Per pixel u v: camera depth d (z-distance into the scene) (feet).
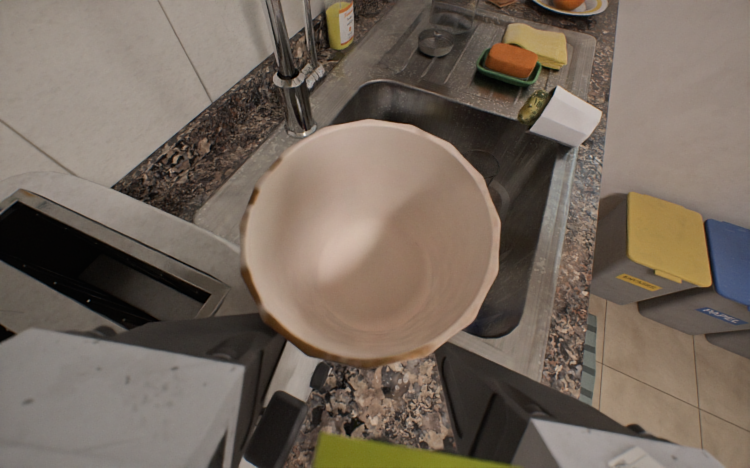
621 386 3.605
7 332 0.680
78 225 0.585
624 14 2.636
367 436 0.923
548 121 1.464
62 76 0.933
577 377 1.019
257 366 0.244
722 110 2.852
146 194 1.305
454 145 2.028
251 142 1.573
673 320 3.808
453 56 2.060
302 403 0.519
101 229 0.581
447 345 0.390
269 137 1.578
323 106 1.723
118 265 0.788
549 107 1.438
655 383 3.628
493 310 1.417
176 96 1.295
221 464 0.193
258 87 1.665
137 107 1.169
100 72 1.017
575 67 1.976
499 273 1.577
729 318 3.322
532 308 1.132
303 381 0.789
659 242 3.348
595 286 3.996
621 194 4.027
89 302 0.534
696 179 3.447
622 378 3.651
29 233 0.653
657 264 3.206
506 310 1.265
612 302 4.145
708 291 3.196
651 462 0.191
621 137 3.455
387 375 1.012
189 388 0.170
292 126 1.527
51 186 0.637
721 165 3.220
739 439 3.350
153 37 1.123
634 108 3.168
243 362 0.210
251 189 1.402
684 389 3.600
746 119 2.824
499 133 1.809
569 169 1.498
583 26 2.276
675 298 3.566
